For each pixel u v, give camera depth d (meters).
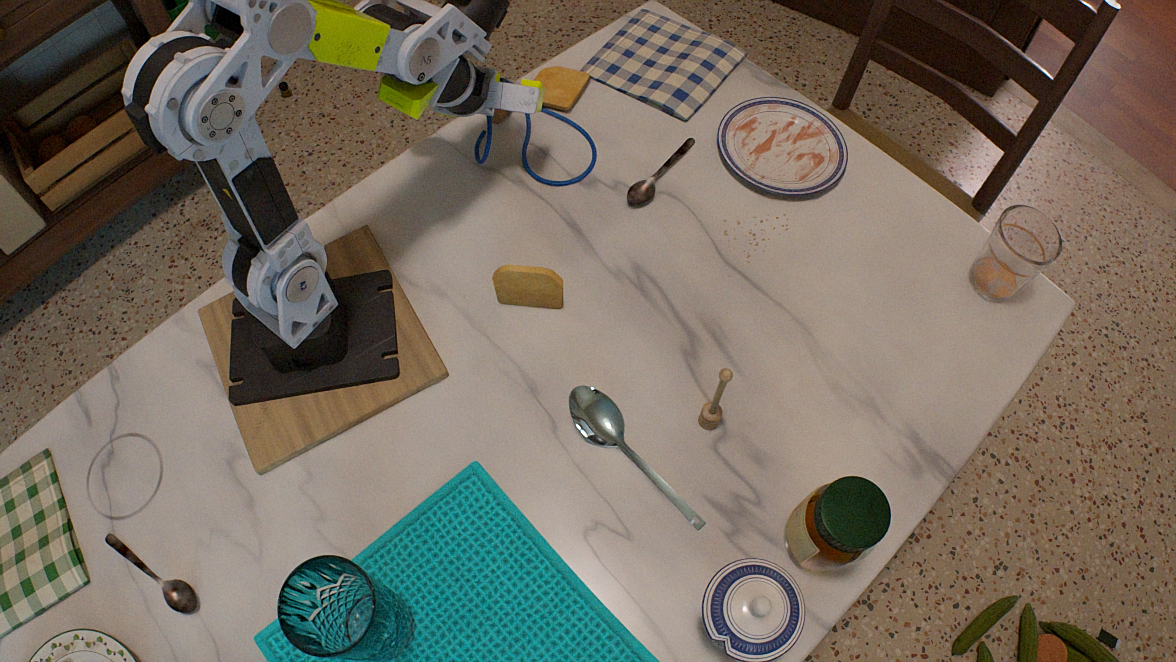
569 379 0.724
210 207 1.827
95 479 0.679
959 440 0.681
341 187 1.842
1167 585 1.289
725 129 0.862
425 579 0.630
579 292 0.772
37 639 0.597
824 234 0.802
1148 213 1.770
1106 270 1.679
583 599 0.620
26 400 1.566
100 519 0.658
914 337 0.738
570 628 0.608
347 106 1.986
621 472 0.678
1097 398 1.509
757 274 0.778
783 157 0.851
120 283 1.721
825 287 0.769
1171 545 1.330
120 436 0.702
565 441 0.694
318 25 0.477
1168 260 1.693
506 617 0.614
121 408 0.717
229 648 0.602
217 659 0.597
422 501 0.668
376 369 0.708
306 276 0.611
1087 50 0.894
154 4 1.337
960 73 1.970
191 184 1.870
